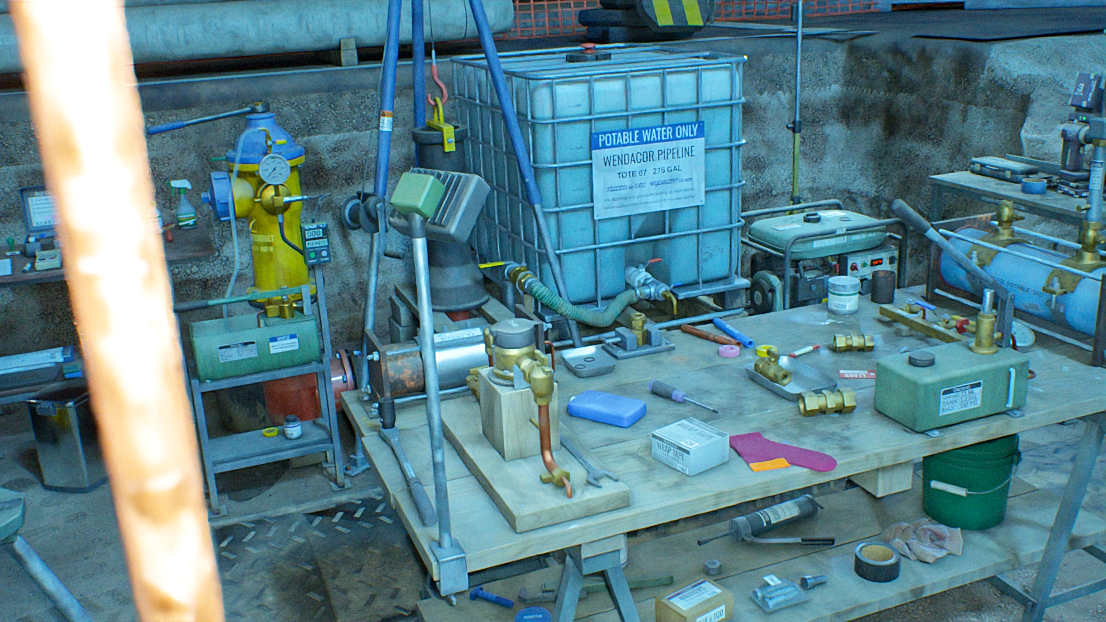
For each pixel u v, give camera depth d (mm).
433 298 4265
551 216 4328
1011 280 2769
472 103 4887
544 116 4201
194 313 5354
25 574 3477
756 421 2321
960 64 5696
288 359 3772
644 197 4423
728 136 4526
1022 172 4443
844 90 6670
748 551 2770
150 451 125
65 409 3911
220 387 3682
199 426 3692
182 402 129
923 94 5959
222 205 3854
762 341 2795
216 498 3788
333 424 3878
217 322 3826
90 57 107
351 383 4182
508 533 1913
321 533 3629
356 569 3399
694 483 2062
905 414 2233
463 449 2180
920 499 2988
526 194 4186
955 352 2309
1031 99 5163
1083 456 2495
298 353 3780
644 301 5780
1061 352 2625
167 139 5342
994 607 3063
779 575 2657
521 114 4357
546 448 2028
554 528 1922
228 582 3363
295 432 3899
